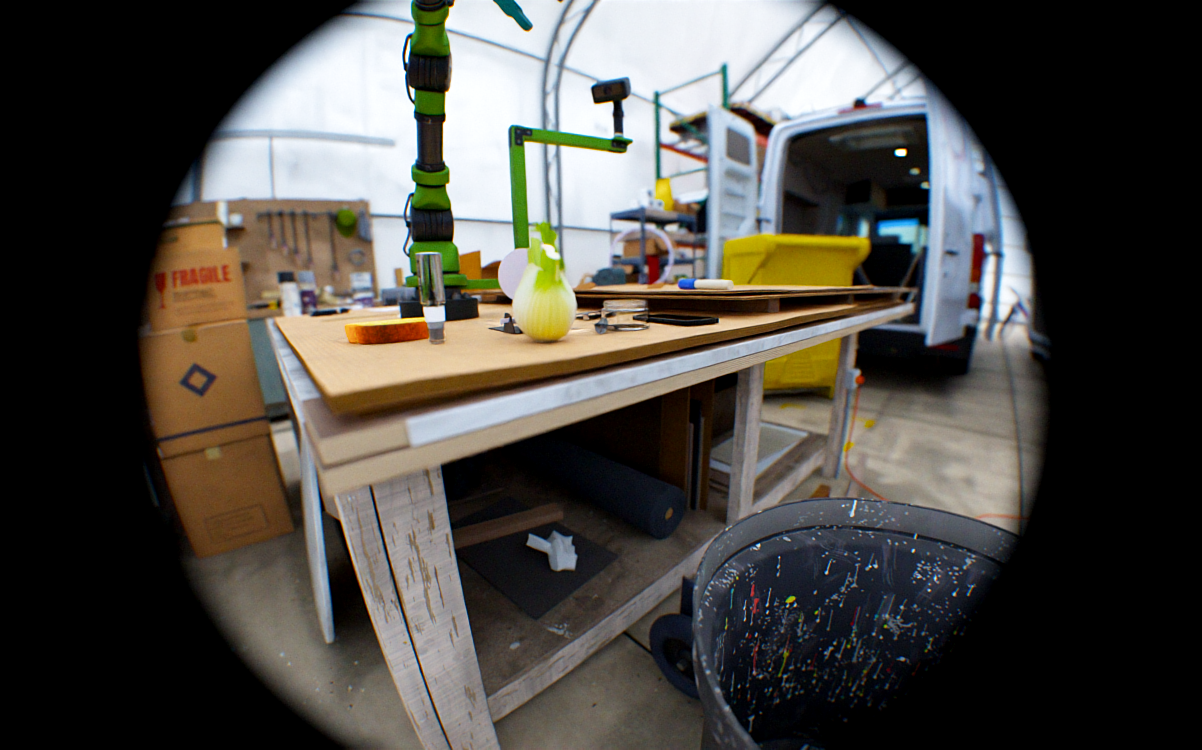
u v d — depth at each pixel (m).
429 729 0.576
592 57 4.927
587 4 4.244
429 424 0.287
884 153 3.915
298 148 3.270
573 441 1.647
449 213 0.818
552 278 0.429
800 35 5.435
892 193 5.509
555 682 0.908
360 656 0.956
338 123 3.444
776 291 0.757
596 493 1.263
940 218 2.131
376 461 0.267
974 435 2.233
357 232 3.466
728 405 1.913
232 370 1.290
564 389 0.366
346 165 3.587
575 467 1.354
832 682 0.657
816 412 2.810
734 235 3.524
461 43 3.947
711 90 6.364
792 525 0.617
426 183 0.750
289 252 3.131
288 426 2.775
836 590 0.620
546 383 0.374
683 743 0.742
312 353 0.431
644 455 1.353
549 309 0.437
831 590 0.621
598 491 1.257
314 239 3.242
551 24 4.316
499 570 1.035
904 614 0.576
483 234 4.687
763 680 0.657
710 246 3.396
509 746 0.744
